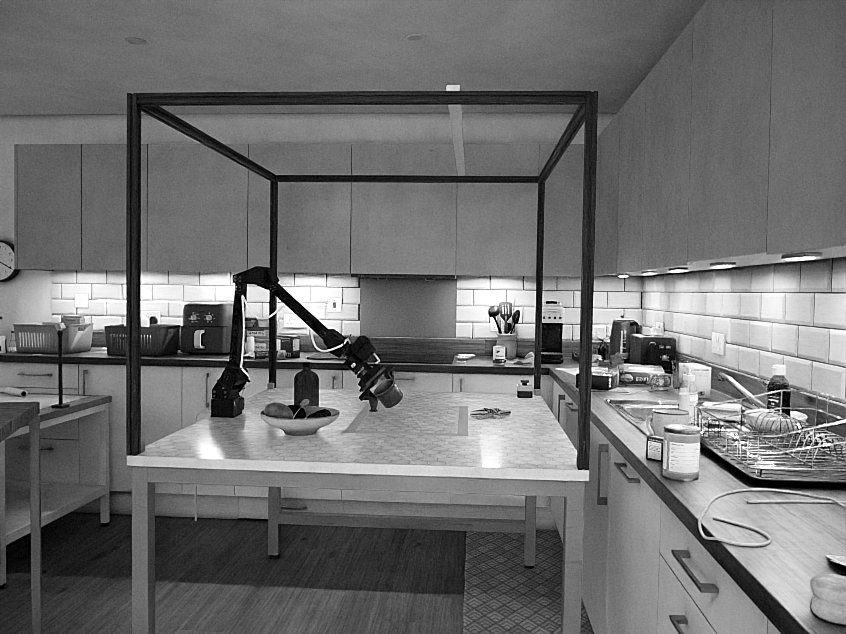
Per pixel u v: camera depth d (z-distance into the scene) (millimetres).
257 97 2007
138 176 2051
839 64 1278
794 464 1702
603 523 2331
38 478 2004
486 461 2064
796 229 1443
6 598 3007
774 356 2463
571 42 3161
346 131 4520
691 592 1391
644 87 2790
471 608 2979
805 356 2234
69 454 4094
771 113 1575
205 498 4114
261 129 4557
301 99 1993
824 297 2114
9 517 3349
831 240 1299
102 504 3932
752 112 1685
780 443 1801
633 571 1889
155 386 4044
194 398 4030
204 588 3153
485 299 4490
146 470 2072
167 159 4208
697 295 3330
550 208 4065
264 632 2759
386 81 3803
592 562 2525
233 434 2387
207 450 2146
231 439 2308
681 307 3585
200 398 4028
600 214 3737
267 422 2346
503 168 4075
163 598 3043
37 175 4267
